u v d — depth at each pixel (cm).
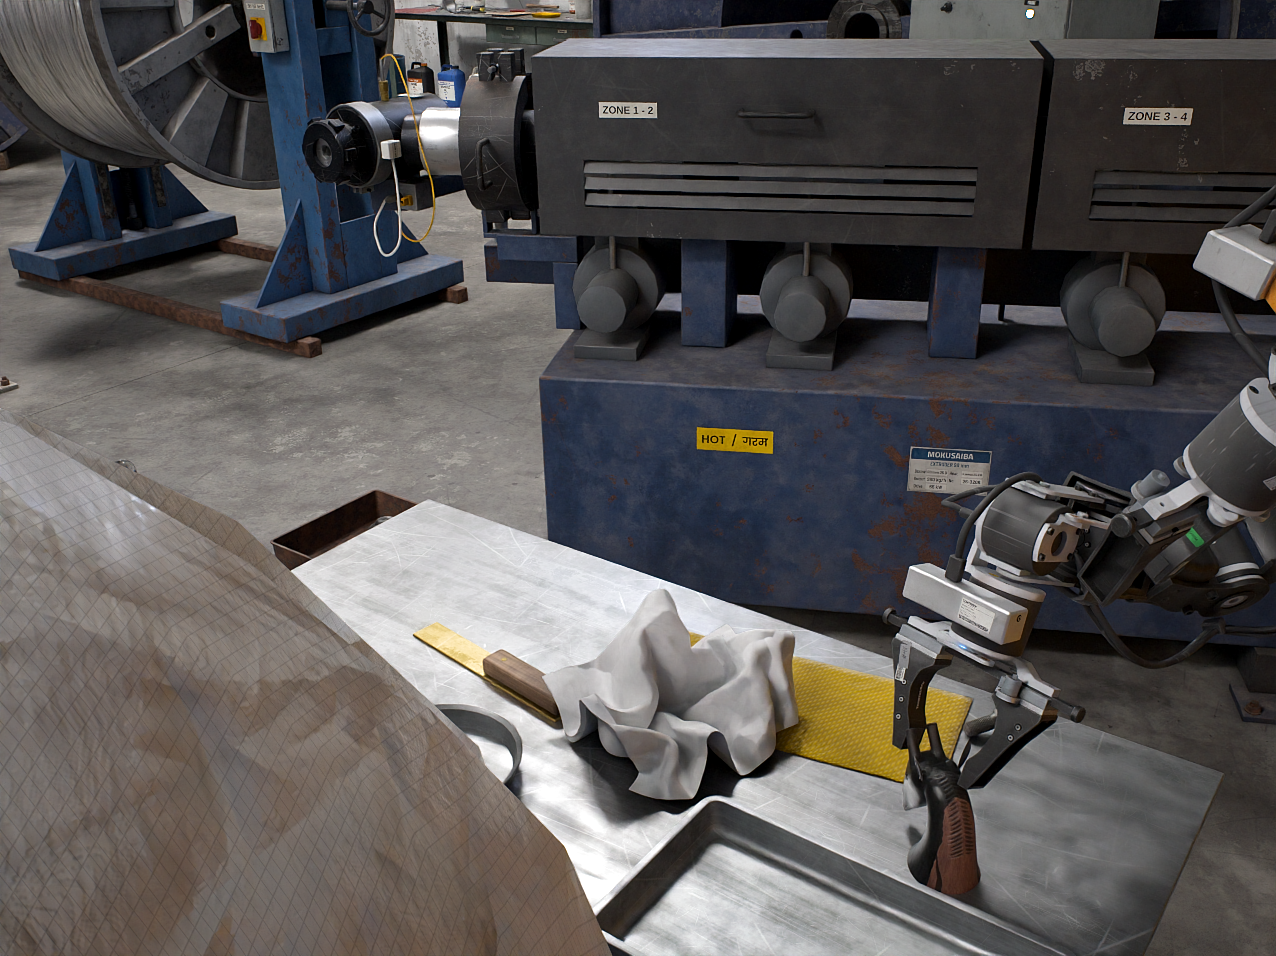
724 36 431.8
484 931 34.3
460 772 36.2
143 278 561.5
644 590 135.5
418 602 134.1
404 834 32.5
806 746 110.0
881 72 236.2
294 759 30.4
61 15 440.1
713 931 90.5
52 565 27.3
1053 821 100.9
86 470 29.6
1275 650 253.6
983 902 93.0
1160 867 95.9
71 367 455.0
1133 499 92.0
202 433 396.1
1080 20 298.2
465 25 895.7
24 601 26.6
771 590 270.5
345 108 268.7
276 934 28.9
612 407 258.7
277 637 31.7
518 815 38.2
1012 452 246.2
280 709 30.5
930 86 235.6
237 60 522.8
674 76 243.9
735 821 99.1
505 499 348.6
